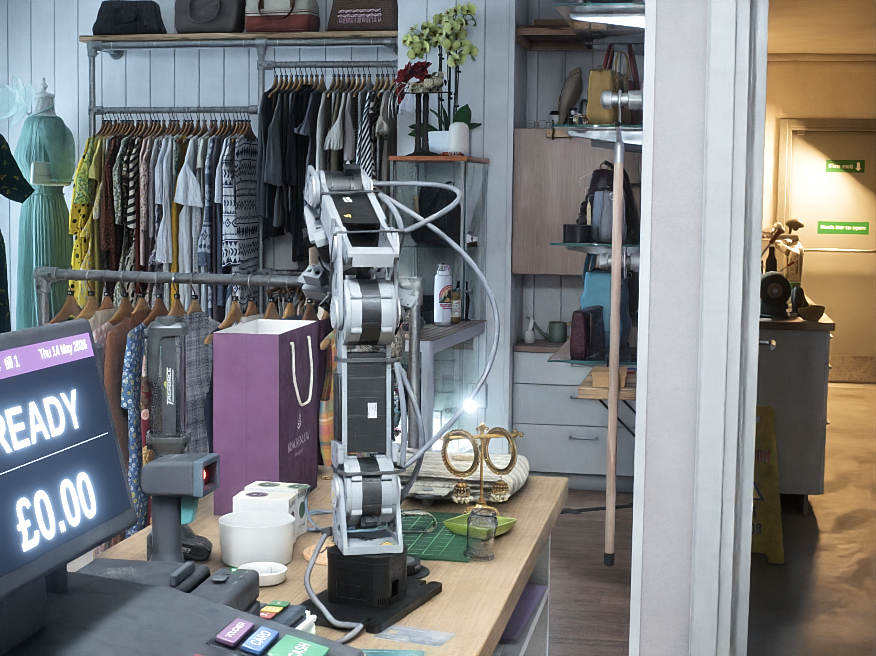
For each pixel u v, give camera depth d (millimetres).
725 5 3456
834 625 4780
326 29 7336
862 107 10816
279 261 7497
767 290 6487
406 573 1802
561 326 7119
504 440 6854
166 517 1802
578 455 6933
